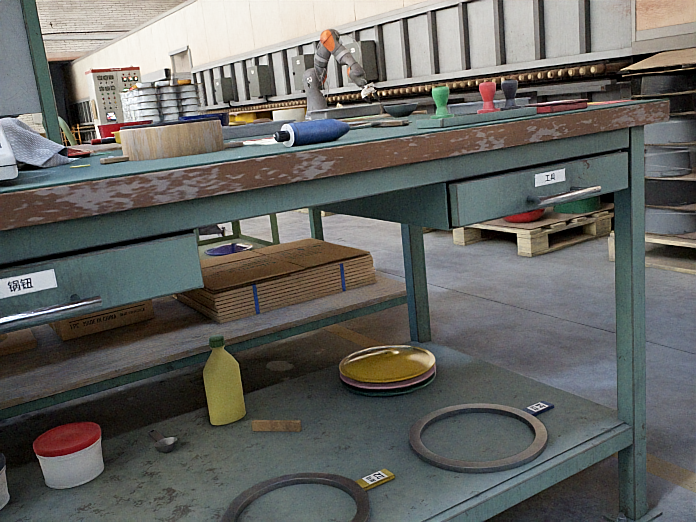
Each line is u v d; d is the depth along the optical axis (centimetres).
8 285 72.9
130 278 79.6
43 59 163.9
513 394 157.4
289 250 259.9
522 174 110.2
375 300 226.4
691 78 329.1
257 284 220.7
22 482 140.5
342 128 98.9
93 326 219.2
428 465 131.1
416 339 197.5
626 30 509.4
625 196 129.2
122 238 80.5
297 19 900.3
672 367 216.5
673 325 251.7
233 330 207.7
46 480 137.7
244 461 139.7
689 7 453.9
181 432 155.6
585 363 226.3
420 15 699.7
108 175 76.3
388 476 126.8
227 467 138.1
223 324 214.7
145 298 80.9
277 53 972.8
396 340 265.9
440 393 161.9
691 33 454.9
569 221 392.3
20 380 184.0
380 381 161.4
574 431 138.1
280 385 176.3
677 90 316.4
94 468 139.0
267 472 134.6
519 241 376.0
